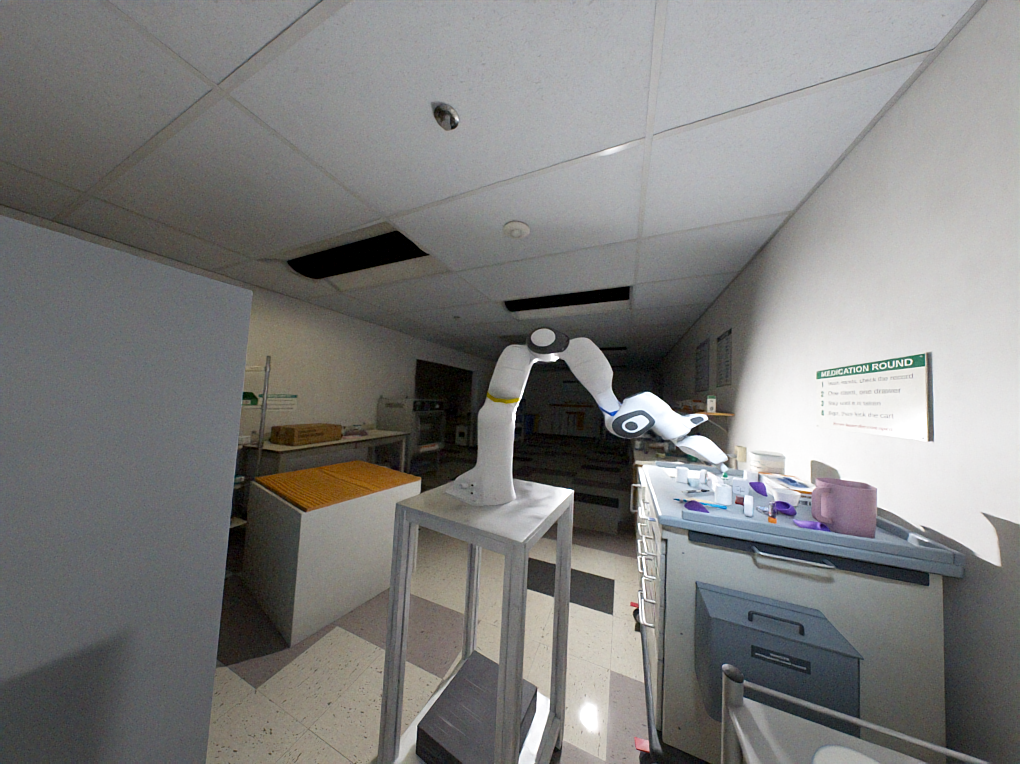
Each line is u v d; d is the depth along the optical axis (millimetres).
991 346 566
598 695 1008
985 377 574
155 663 535
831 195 1030
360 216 1367
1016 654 516
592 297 2392
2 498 398
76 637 456
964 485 603
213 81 789
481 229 1444
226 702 951
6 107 881
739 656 609
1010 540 529
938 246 669
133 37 696
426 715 771
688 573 766
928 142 699
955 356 627
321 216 1376
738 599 687
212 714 914
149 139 979
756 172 1042
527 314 2960
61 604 443
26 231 408
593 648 1200
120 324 486
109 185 1207
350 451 3146
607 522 2463
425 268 1968
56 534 437
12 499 404
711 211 1259
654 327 3204
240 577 1592
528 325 3275
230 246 1686
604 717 939
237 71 761
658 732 787
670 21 638
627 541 2136
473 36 675
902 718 601
